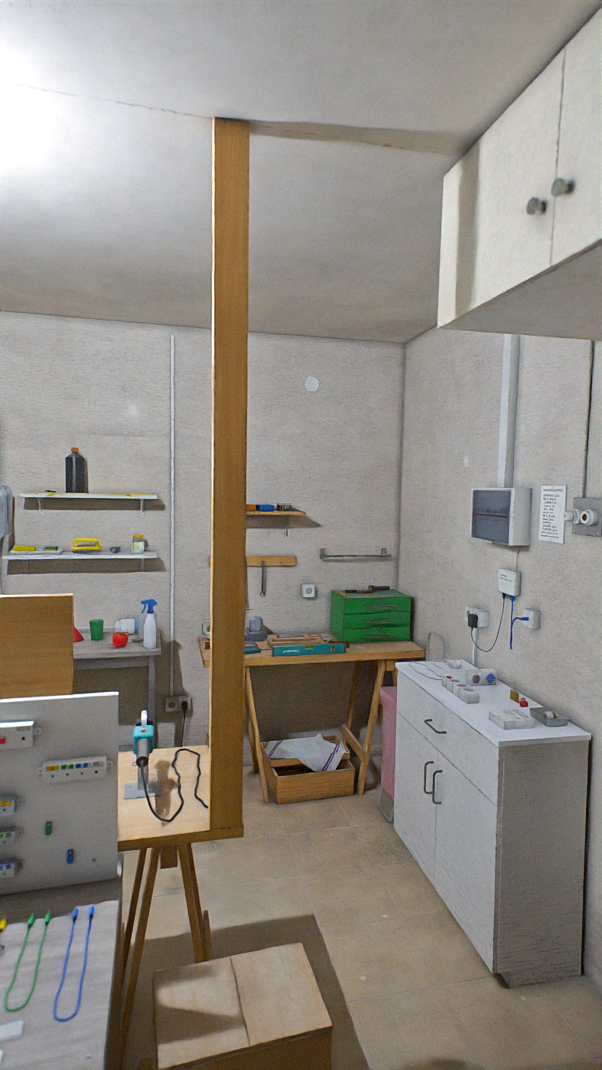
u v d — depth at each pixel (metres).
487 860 2.189
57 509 3.427
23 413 3.351
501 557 2.753
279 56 1.297
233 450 1.576
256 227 2.133
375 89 1.395
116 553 3.425
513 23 1.202
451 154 1.655
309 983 1.556
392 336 3.632
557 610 2.375
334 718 3.898
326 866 2.830
